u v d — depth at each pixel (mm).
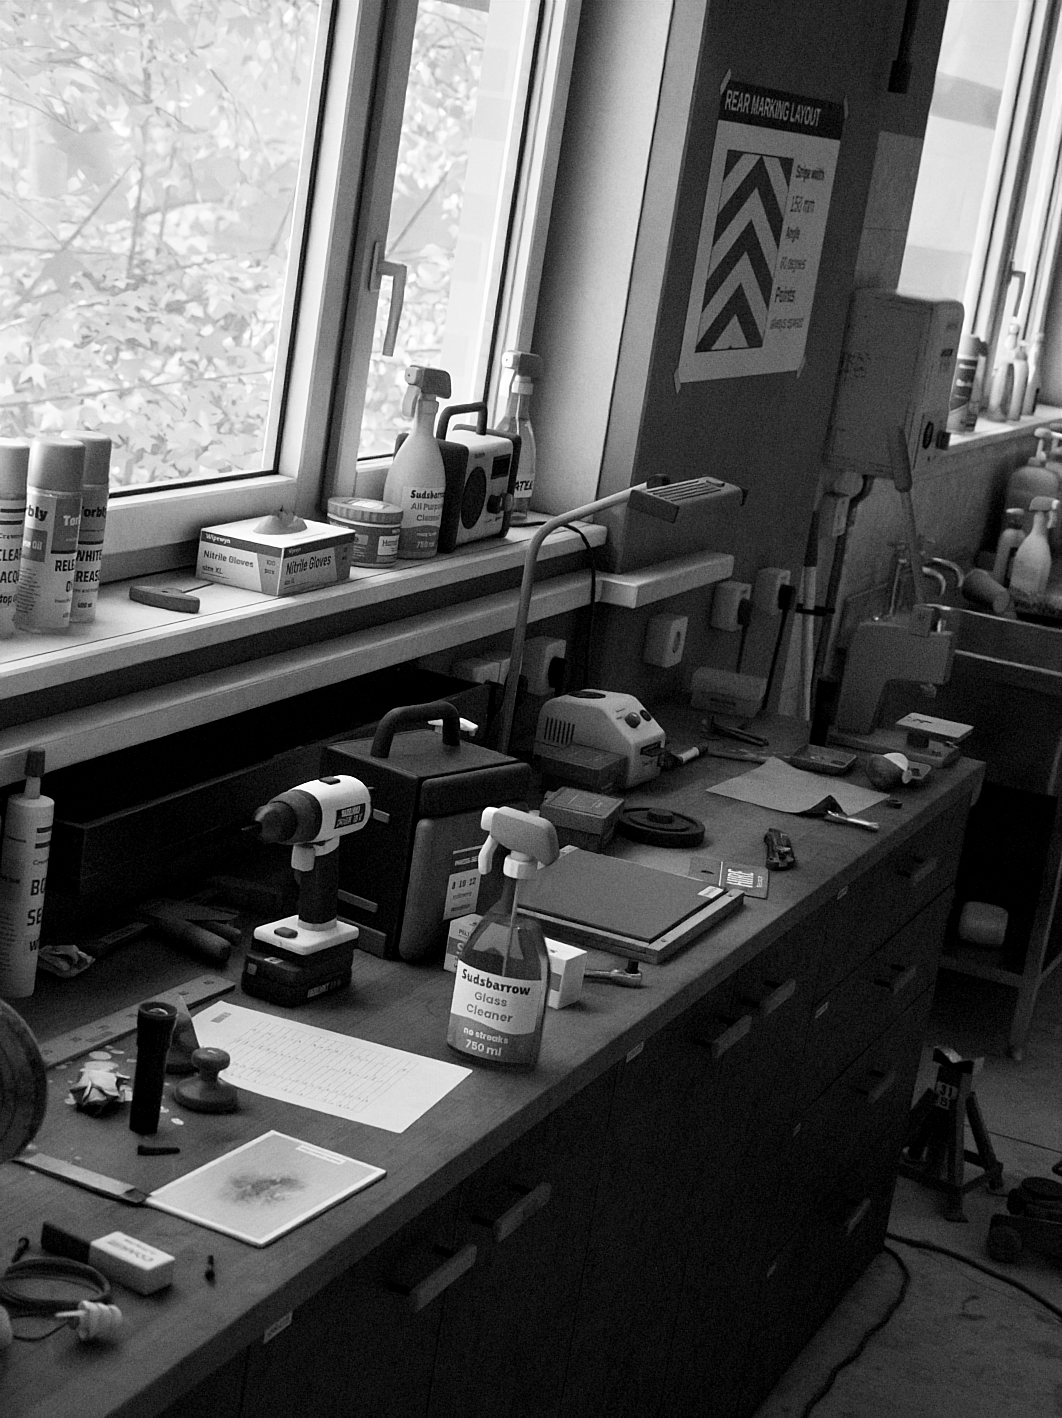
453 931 3046
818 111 4751
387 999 2930
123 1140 2444
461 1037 2769
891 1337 4469
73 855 2787
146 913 3023
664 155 4174
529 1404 2985
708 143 4249
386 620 3648
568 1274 3010
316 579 3425
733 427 4711
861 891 3969
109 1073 2514
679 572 4441
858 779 4309
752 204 4522
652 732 4044
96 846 2803
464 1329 2713
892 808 4150
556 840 2735
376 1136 2544
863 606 6066
